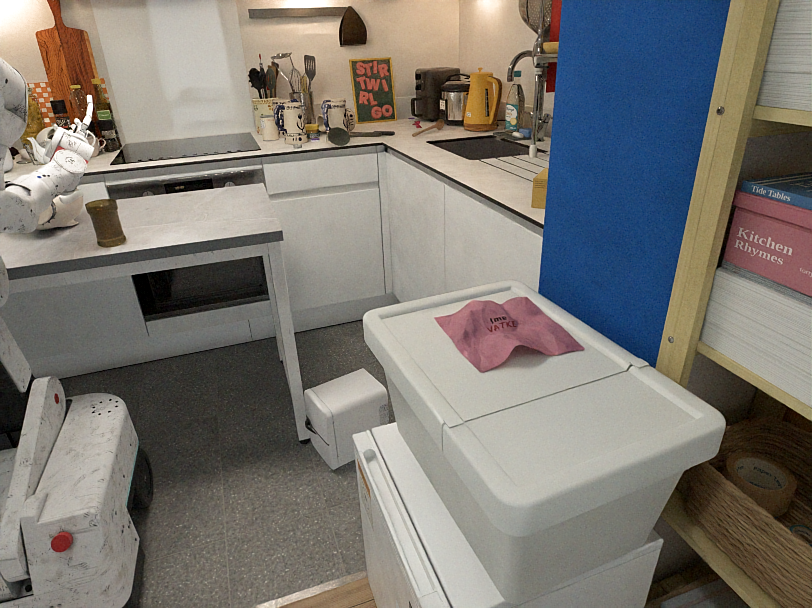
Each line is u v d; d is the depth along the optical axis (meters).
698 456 0.720
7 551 1.106
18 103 1.133
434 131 2.513
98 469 1.290
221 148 2.279
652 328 0.896
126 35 2.363
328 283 2.506
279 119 2.273
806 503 0.943
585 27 0.913
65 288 2.116
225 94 2.601
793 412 0.990
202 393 2.206
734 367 0.768
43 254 1.431
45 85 2.337
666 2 0.747
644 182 0.852
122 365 2.405
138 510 1.653
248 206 1.782
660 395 0.801
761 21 0.617
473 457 0.685
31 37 2.254
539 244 1.296
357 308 2.701
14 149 2.301
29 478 1.222
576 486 0.636
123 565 1.265
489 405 0.795
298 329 2.636
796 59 0.610
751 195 0.701
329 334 2.617
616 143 0.896
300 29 2.601
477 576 0.837
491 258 1.555
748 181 0.709
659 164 0.816
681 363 0.838
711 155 0.717
